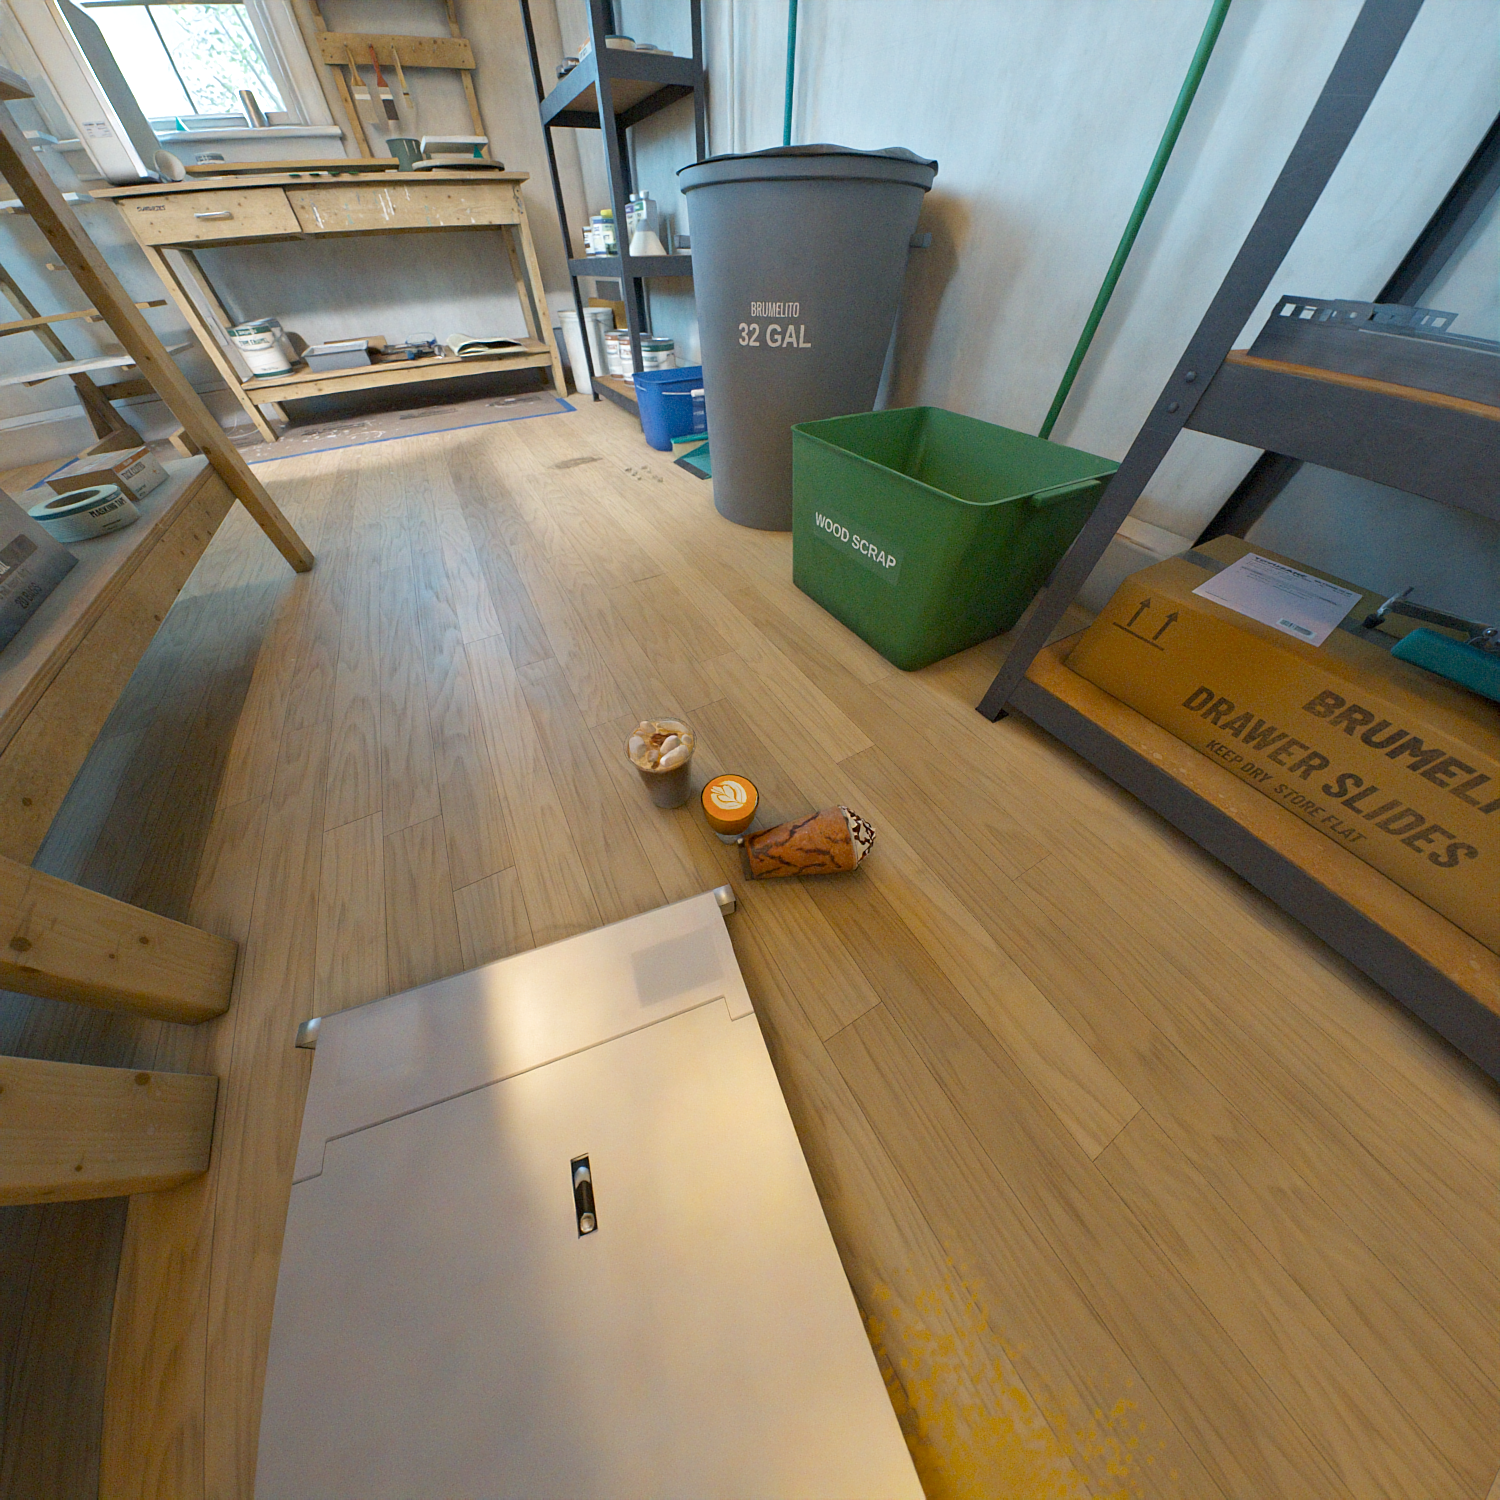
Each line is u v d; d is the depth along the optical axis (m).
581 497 1.455
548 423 2.101
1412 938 0.405
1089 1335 0.315
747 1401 0.277
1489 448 0.274
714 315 0.954
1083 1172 0.382
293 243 1.999
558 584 1.080
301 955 0.513
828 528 0.855
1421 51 0.410
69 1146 0.297
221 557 1.222
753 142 1.284
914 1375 0.306
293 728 0.764
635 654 0.893
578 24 1.782
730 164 0.742
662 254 1.623
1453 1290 0.307
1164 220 0.663
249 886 0.570
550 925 0.539
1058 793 0.660
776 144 1.219
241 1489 0.260
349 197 1.660
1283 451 0.366
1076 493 0.626
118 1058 0.437
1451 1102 0.394
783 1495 0.249
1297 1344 0.300
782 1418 0.272
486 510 1.397
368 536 1.287
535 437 1.943
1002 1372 0.305
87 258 0.684
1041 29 0.678
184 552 0.750
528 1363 0.289
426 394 2.613
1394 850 0.435
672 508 1.383
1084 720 0.619
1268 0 0.482
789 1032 0.463
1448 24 0.385
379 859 0.597
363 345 2.062
